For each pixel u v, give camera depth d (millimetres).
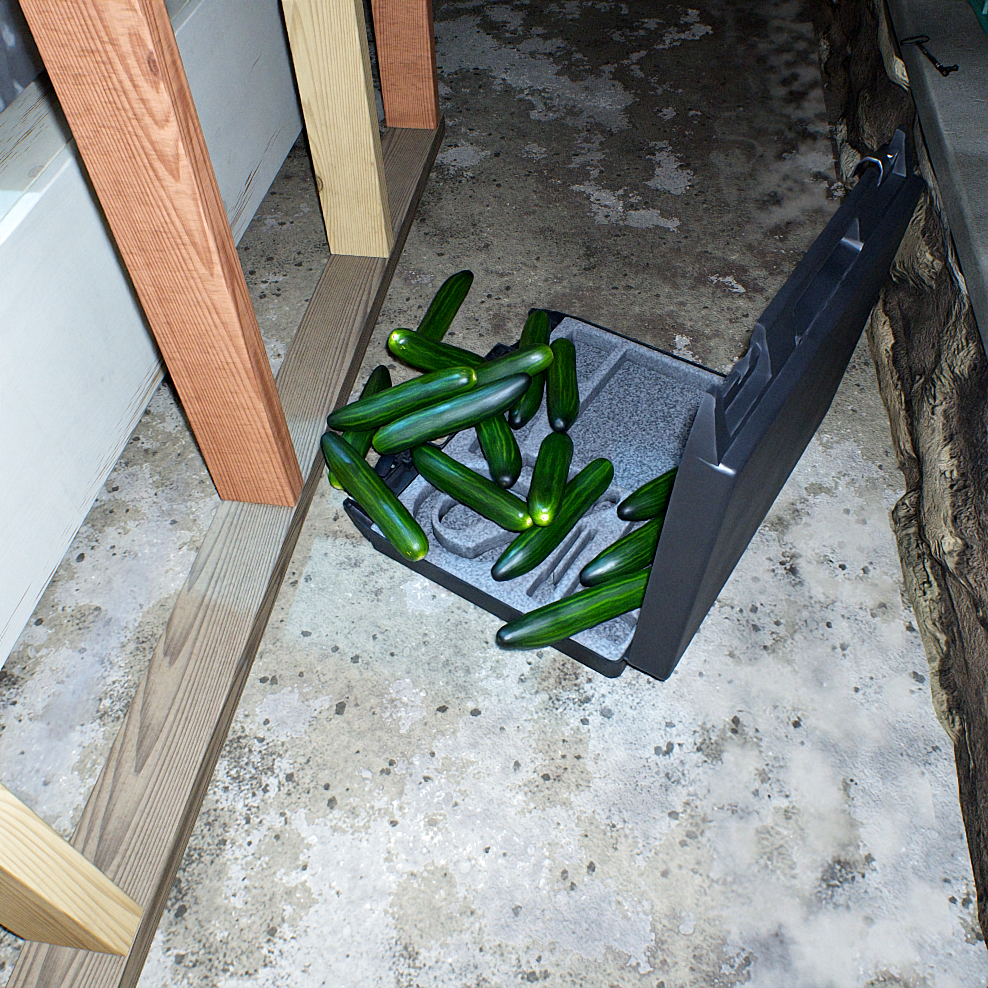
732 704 903
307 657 948
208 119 1224
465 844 822
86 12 620
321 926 781
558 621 882
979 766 815
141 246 770
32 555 938
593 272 1352
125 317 1069
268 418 920
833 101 1657
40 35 638
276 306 1319
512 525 946
